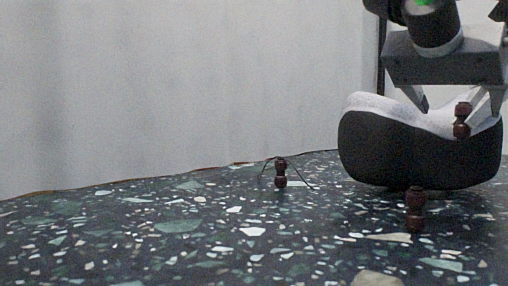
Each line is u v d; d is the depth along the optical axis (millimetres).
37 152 762
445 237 516
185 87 943
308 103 1282
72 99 776
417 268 424
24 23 728
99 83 816
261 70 1099
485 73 491
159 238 514
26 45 733
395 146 681
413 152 674
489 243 495
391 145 684
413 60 521
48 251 472
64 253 466
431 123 676
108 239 511
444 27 455
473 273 412
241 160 1102
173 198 713
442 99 1348
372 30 1471
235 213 622
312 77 1282
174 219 593
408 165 678
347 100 767
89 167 811
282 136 1189
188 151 963
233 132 1085
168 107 910
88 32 793
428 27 455
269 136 1166
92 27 798
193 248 480
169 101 911
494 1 1226
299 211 632
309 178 883
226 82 1029
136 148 881
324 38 1296
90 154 811
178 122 928
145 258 451
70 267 428
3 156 702
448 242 499
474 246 485
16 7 716
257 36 1079
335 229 547
